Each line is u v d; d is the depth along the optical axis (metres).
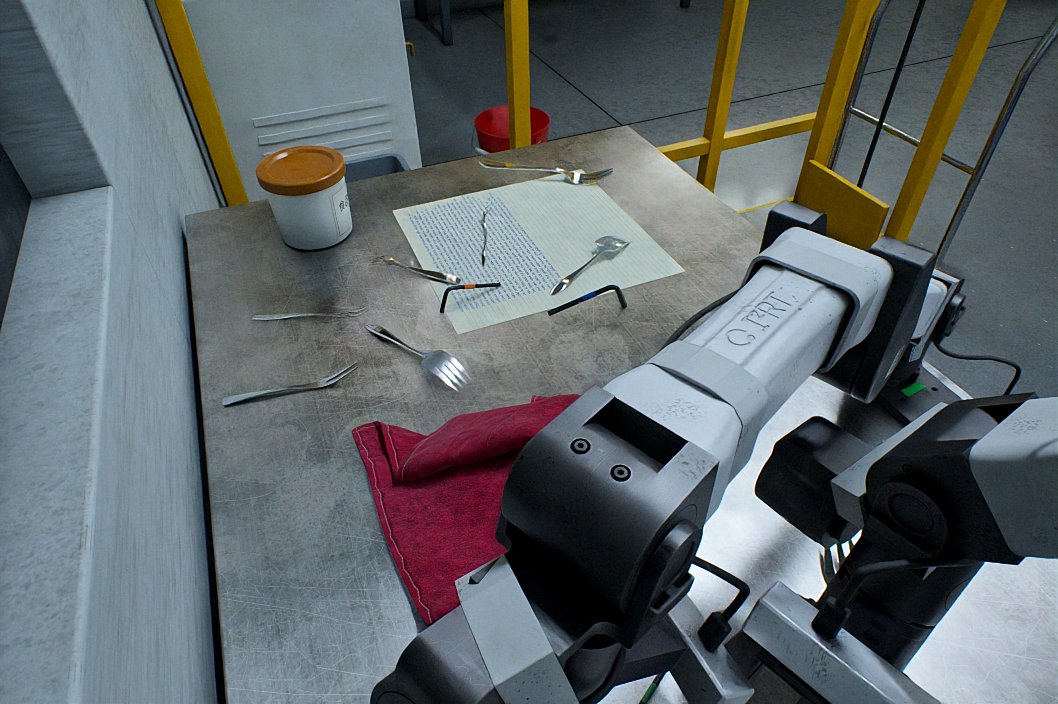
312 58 1.810
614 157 1.146
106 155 0.697
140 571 0.446
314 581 0.581
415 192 1.072
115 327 0.549
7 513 0.398
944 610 0.393
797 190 2.203
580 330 0.817
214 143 1.703
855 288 0.357
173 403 0.665
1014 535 0.314
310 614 0.560
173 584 0.505
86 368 0.488
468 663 0.257
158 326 0.698
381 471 0.656
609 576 0.267
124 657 0.384
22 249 0.603
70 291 0.556
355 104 1.921
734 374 0.317
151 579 0.462
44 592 0.361
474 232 0.981
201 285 0.900
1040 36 3.953
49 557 0.376
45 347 0.506
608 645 0.304
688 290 0.871
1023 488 0.302
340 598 0.570
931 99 3.357
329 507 0.637
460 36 4.210
